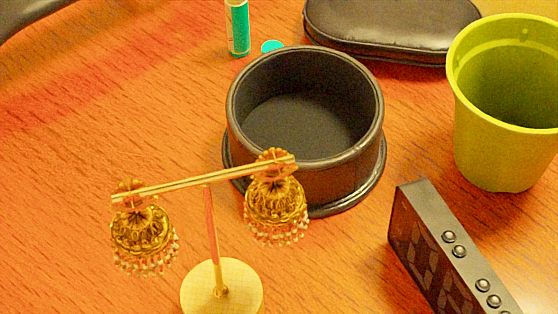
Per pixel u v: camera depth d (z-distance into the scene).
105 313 0.498
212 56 0.616
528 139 0.476
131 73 0.607
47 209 0.541
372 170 0.545
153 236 0.399
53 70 0.610
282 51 0.551
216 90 0.597
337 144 0.557
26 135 0.576
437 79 0.600
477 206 0.538
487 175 0.526
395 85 0.597
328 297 0.503
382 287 0.506
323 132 0.563
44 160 0.564
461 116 0.505
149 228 0.398
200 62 0.612
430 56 0.582
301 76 0.571
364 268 0.514
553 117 0.542
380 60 0.592
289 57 0.555
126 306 0.501
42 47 0.623
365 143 0.506
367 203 0.541
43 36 0.630
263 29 0.631
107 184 0.552
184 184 0.382
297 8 0.643
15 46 0.624
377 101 0.525
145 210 0.401
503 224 0.530
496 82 0.551
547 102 0.543
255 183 0.417
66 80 0.604
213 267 0.450
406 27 0.590
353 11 0.602
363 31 0.588
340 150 0.554
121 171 0.558
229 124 0.517
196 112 0.586
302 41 0.623
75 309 0.500
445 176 0.552
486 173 0.525
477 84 0.546
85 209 0.541
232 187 0.549
